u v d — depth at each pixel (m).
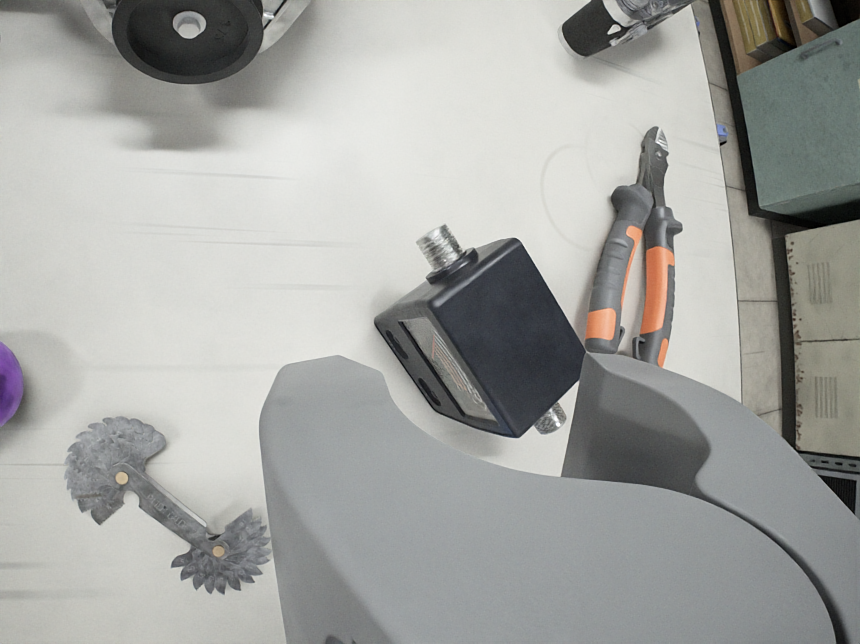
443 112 0.294
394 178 0.277
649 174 0.349
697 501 0.064
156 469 0.210
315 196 0.257
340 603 0.053
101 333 0.207
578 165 0.334
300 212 0.253
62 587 0.183
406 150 0.281
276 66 0.254
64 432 0.194
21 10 0.198
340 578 0.052
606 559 0.054
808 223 1.776
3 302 0.188
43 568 0.181
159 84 0.227
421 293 0.210
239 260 0.238
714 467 0.072
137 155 0.221
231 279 0.235
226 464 0.224
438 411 0.265
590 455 0.126
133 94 0.222
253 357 0.236
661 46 0.394
